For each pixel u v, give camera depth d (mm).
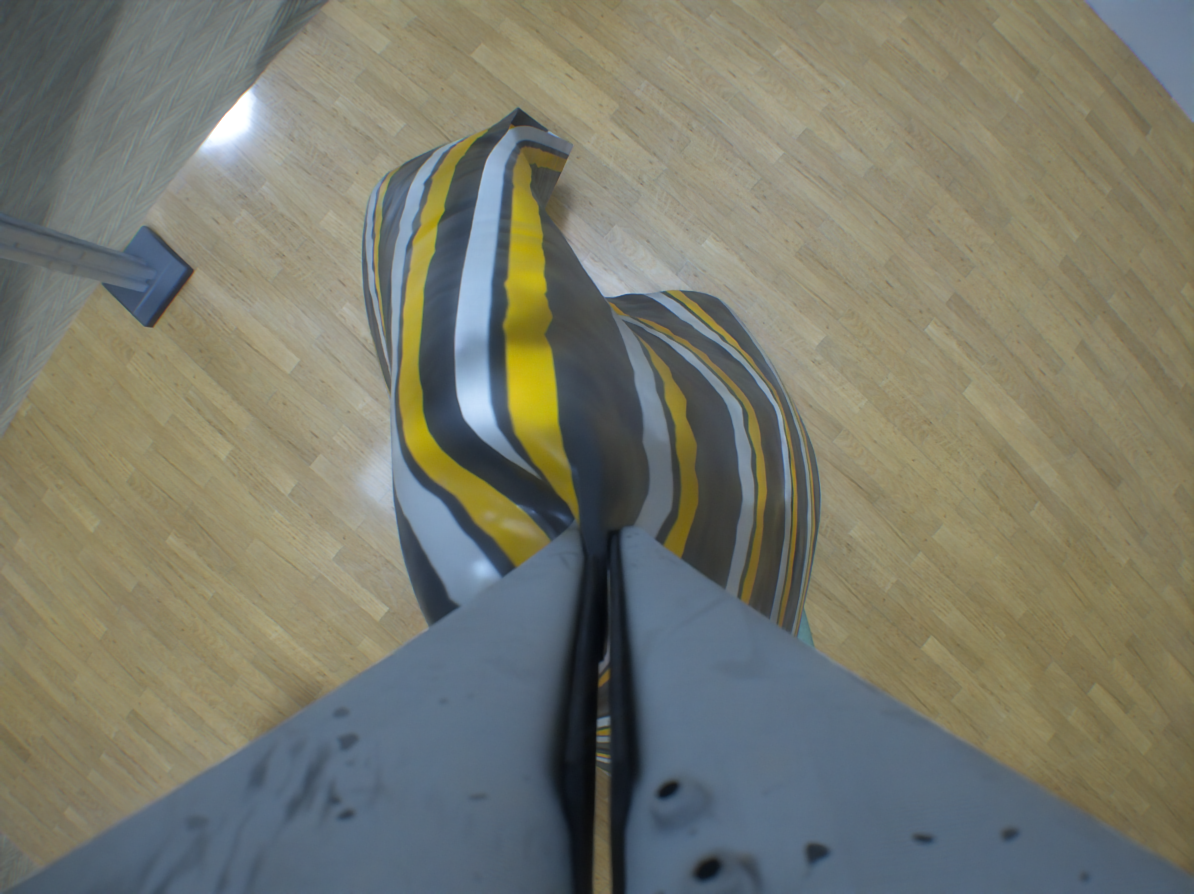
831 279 532
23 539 526
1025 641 558
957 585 552
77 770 541
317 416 527
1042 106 526
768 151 523
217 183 512
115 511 527
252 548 532
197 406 523
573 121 518
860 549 547
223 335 520
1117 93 527
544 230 164
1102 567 556
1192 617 564
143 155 1223
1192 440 551
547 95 516
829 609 550
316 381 525
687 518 130
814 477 304
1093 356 543
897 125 525
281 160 512
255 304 520
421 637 60
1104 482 551
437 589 113
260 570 534
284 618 537
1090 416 546
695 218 526
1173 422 549
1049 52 523
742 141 522
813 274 531
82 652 534
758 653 54
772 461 208
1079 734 567
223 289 518
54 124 1209
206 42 1211
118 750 541
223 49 1214
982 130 527
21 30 1189
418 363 121
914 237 531
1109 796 574
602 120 518
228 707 541
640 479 109
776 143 523
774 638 57
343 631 539
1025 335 539
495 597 70
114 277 458
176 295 517
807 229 529
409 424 117
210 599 534
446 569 114
